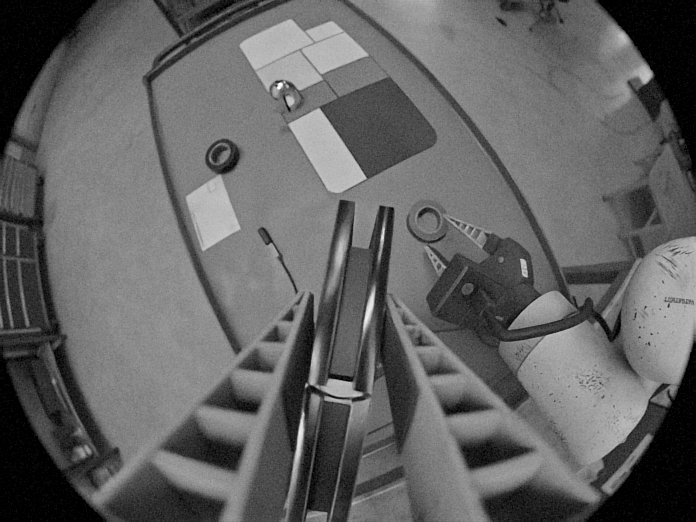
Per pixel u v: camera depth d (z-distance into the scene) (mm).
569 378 120
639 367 66
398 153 390
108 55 1589
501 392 1119
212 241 394
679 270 51
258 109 413
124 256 1300
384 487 334
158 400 1208
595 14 1349
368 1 1391
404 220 382
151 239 1296
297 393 59
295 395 56
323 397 74
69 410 997
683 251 50
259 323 379
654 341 57
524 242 368
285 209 393
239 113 415
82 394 1240
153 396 1212
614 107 1217
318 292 379
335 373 79
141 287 1274
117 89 1475
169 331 1241
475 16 1341
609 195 1099
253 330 379
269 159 402
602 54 1274
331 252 88
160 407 1203
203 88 428
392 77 406
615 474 594
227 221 395
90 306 1292
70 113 1540
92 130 1449
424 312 368
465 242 374
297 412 58
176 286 1260
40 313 1096
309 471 64
